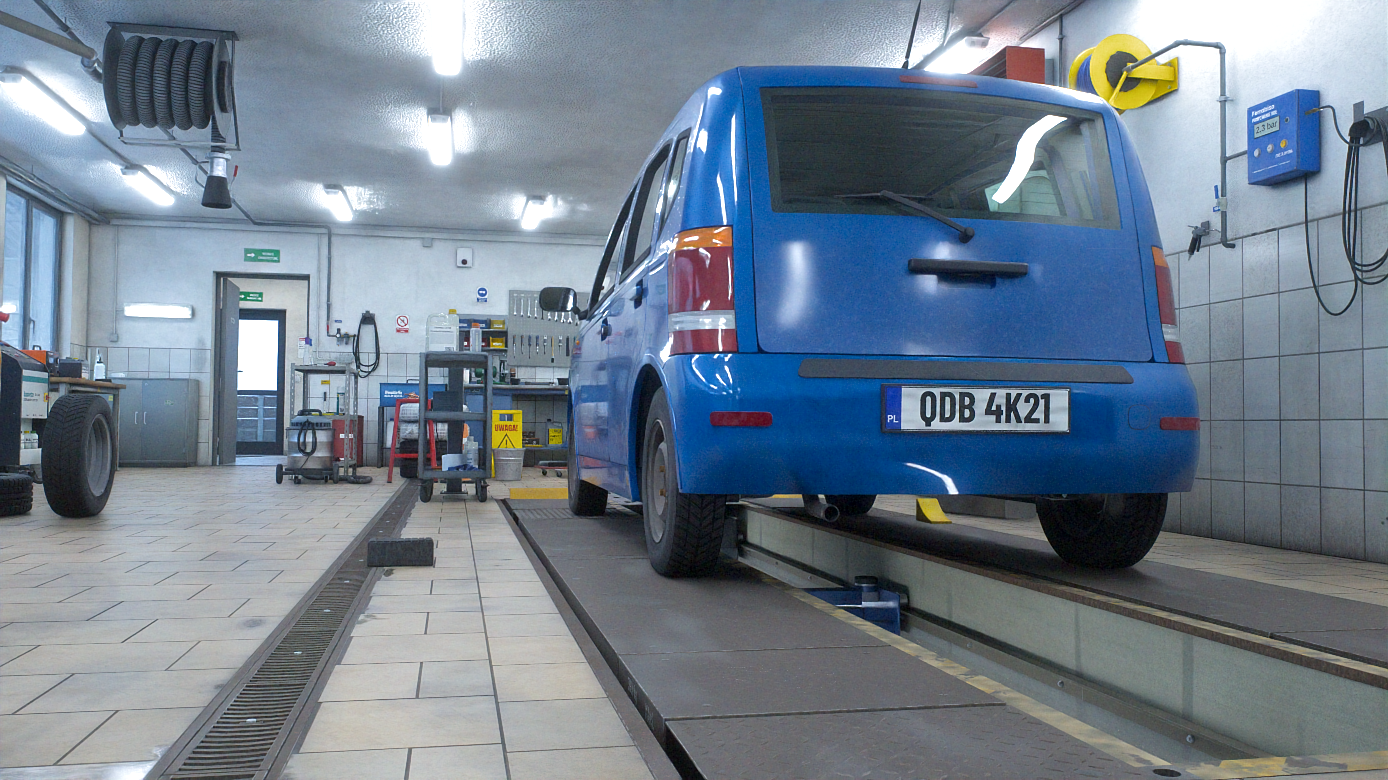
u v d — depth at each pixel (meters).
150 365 11.604
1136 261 3.184
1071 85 5.013
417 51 6.495
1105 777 1.384
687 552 3.080
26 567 3.370
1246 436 4.443
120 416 11.118
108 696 1.786
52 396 10.531
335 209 10.738
